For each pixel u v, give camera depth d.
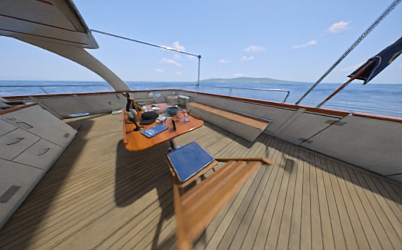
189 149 0.777
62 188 0.814
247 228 0.601
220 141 1.478
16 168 0.734
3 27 1.092
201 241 0.550
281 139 1.535
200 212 0.245
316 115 1.112
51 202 0.720
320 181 0.892
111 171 0.972
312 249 0.527
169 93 3.814
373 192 0.806
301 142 1.343
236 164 0.459
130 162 1.081
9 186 0.659
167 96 3.779
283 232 0.586
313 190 0.817
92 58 1.898
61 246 0.529
